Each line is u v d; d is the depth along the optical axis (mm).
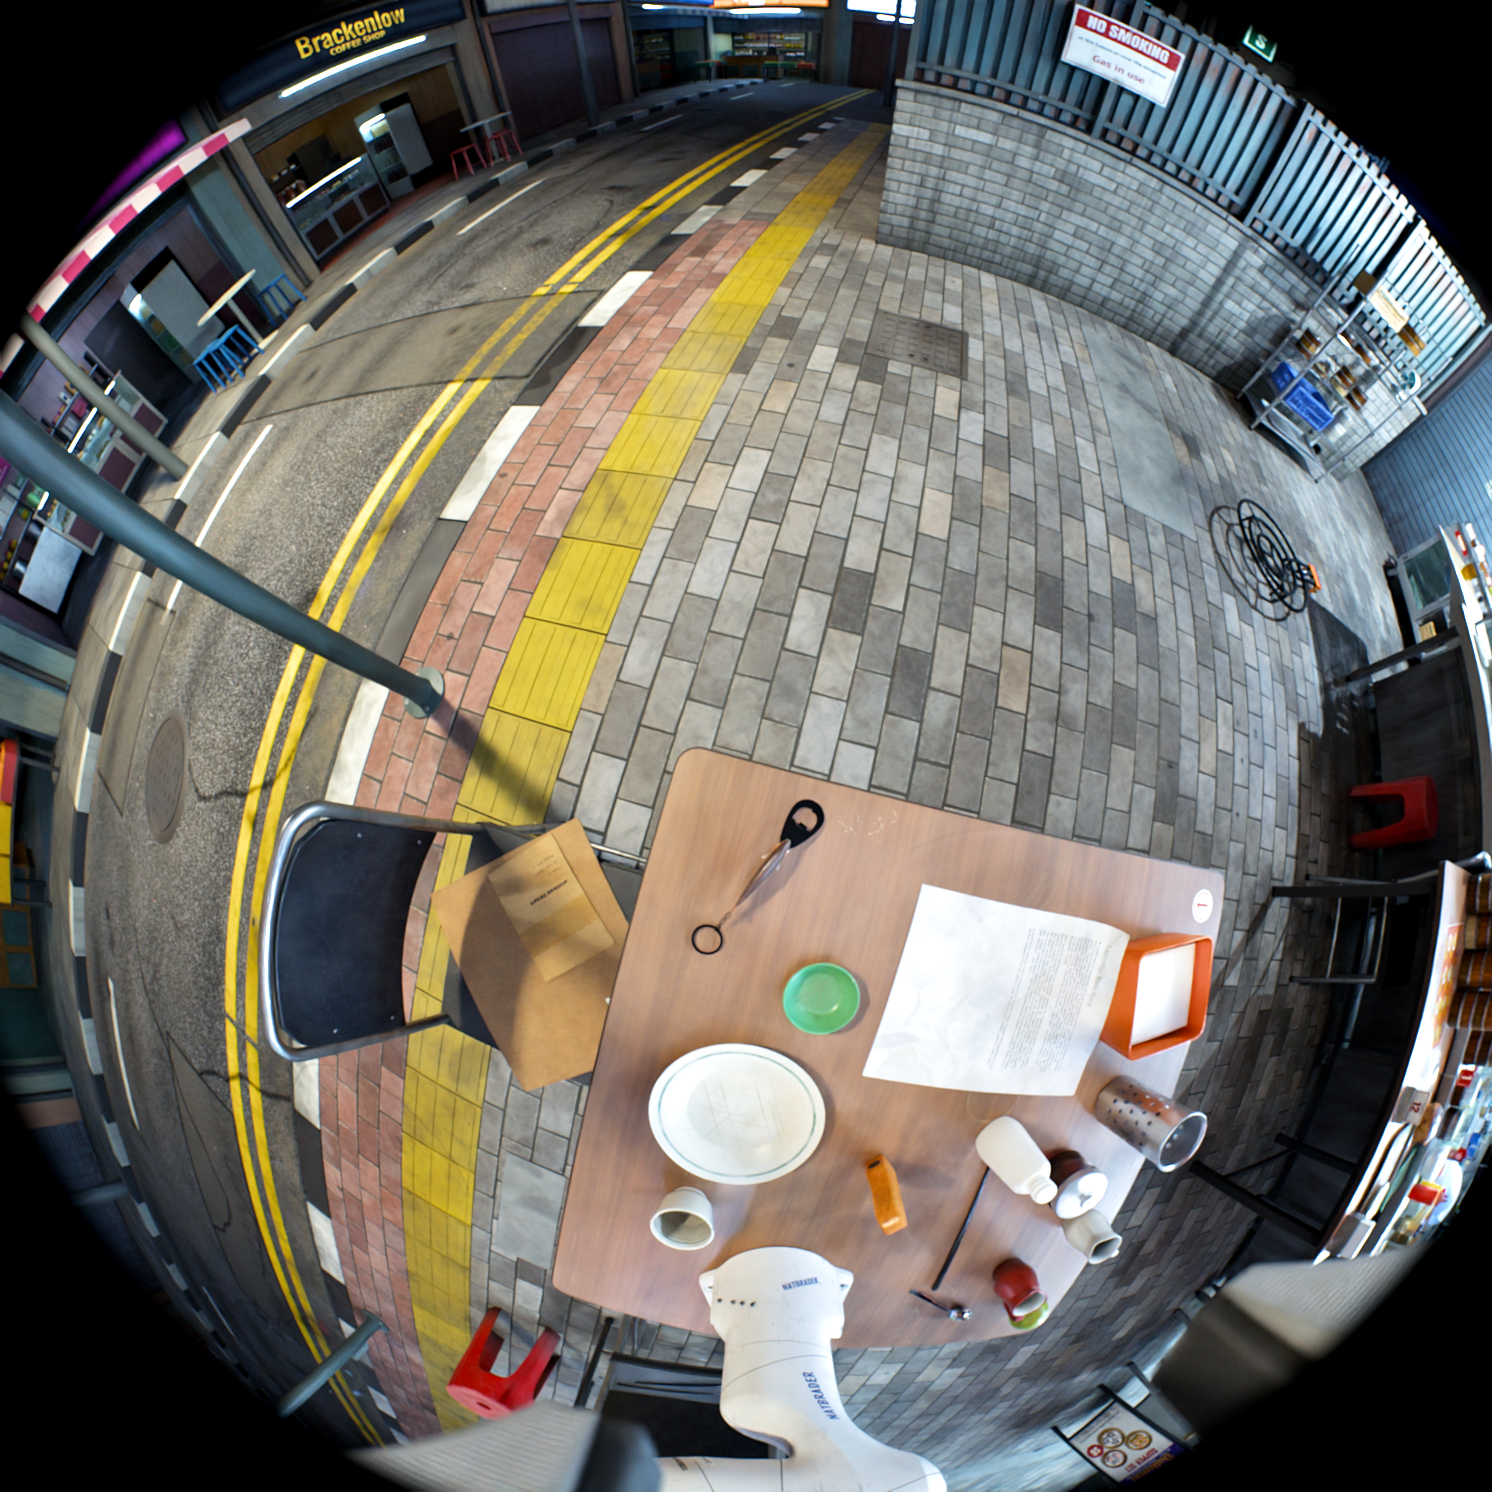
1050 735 1267
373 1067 1005
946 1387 610
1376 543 1611
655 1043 426
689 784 490
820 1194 378
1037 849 471
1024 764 1249
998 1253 337
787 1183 383
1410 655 892
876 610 1356
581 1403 365
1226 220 834
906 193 1593
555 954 694
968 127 1079
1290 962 1043
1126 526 1463
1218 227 905
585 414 1569
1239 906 1118
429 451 1558
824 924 457
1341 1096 656
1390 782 961
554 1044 658
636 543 1413
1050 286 1849
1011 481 1490
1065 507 1469
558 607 1363
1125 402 1659
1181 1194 829
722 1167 376
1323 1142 600
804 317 1724
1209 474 1574
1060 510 1467
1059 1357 595
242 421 1848
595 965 694
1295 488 1630
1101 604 1374
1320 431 1386
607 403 1582
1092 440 1571
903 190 1579
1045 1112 394
